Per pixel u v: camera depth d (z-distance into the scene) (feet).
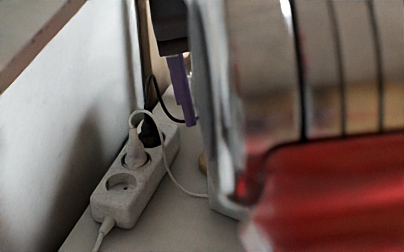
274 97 0.940
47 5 2.138
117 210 3.311
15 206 3.116
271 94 0.939
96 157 3.722
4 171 2.990
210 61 0.973
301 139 0.983
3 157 2.964
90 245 3.319
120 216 3.327
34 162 3.188
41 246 3.384
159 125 3.680
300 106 0.965
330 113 0.952
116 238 3.343
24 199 3.171
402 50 0.948
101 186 3.390
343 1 0.955
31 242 3.295
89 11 3.373
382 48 0.946
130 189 3.448
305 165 0.962
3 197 3.020
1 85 1.930
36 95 3.100
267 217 0.952
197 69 1.084
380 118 0.968
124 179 3.471
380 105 0.962
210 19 0.957
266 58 0.935
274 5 0.950
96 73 3.550
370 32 0.946
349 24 0.947
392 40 0.947
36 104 3.114
